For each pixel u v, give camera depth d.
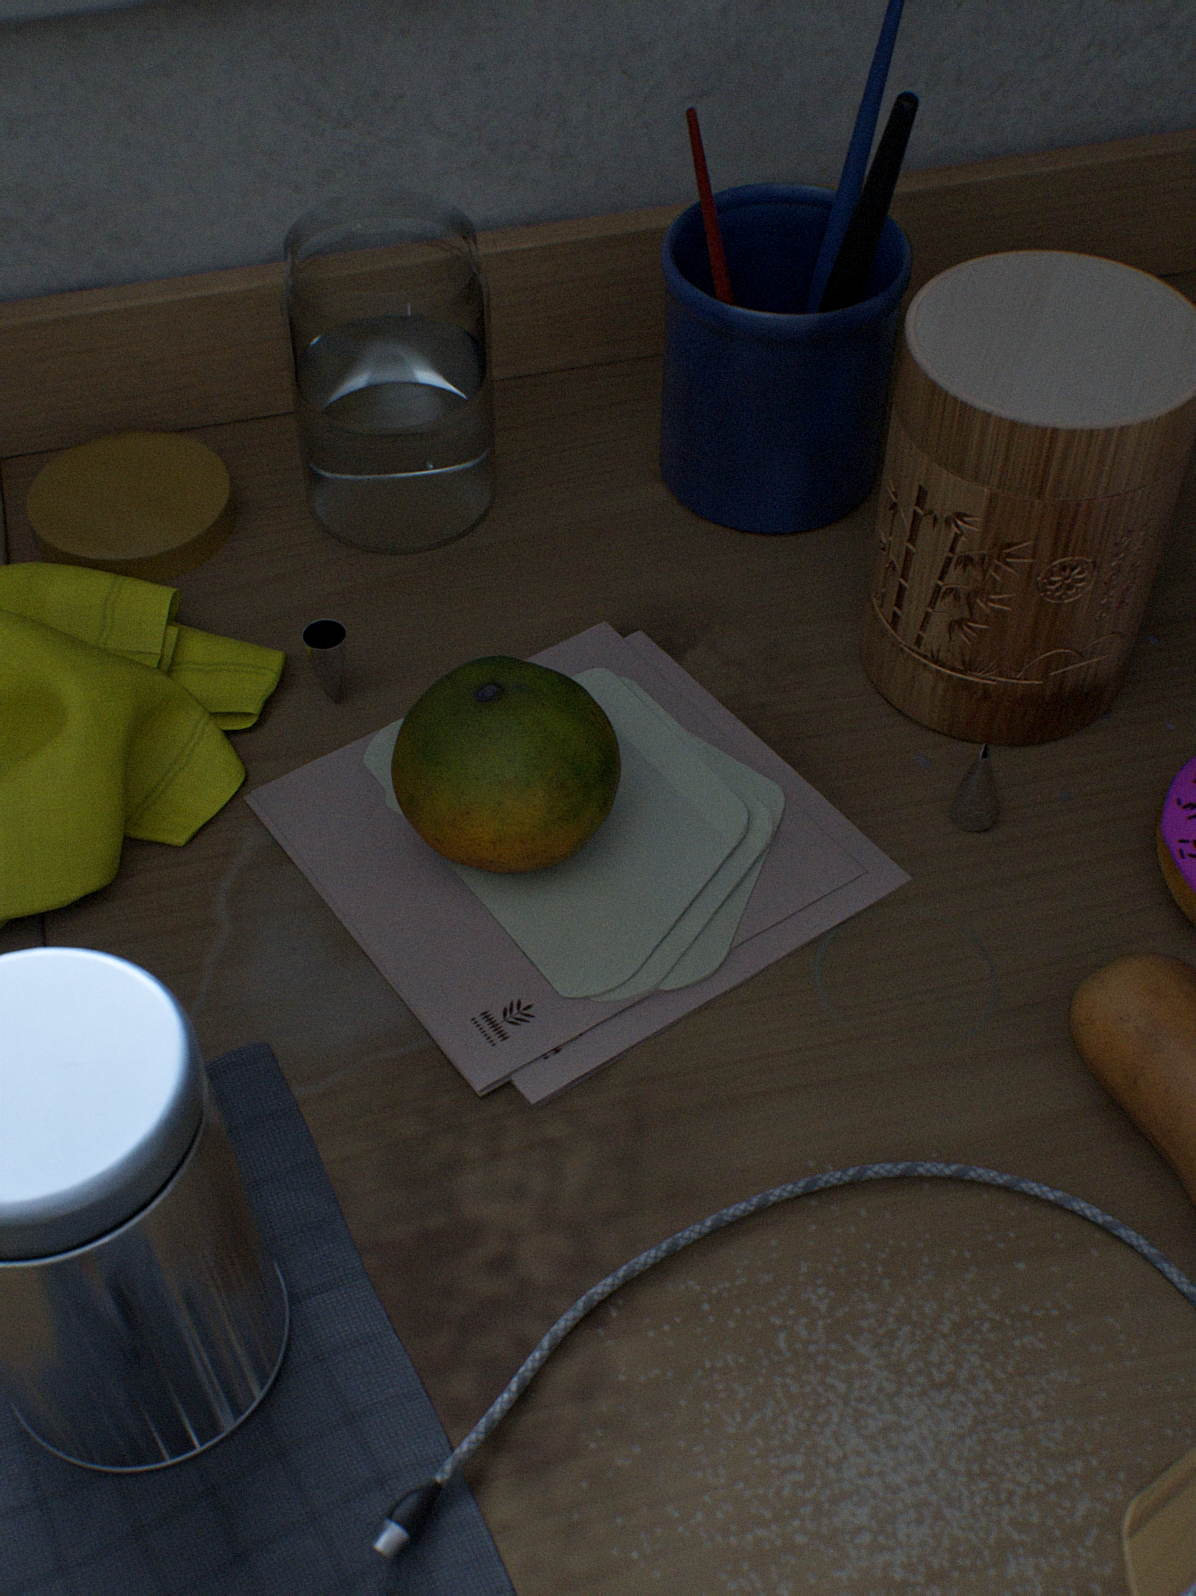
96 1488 0.568
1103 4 0.880
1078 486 0.663
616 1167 0.639
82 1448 0.560
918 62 0.879
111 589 0.787
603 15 0.829
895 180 0.715
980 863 0.721
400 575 0.831
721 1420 0.581
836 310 0.760
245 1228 0.542
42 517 0.836
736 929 0.696
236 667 0.781
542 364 0.918
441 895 0.710
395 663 0.796
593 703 0.693
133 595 0.785
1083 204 0.922
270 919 0.710
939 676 0.743
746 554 0.836
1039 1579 0.549
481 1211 0.629
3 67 0.786
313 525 0.854
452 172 0.866
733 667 0.791
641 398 0.909
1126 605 0.721
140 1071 0.489
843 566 0.830
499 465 0.879
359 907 0.707
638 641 0.799
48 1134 0.477
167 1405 0.545
